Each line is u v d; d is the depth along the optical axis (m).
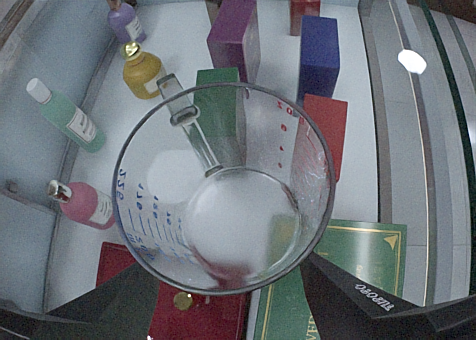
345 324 0.080
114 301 0.075
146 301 0.098
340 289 0.084
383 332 0.060
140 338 0.090
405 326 0.053
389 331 0.058
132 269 0.098
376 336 0.063
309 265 0.108
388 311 0.068
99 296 0.077
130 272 0.095
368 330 0.067
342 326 0.081
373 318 0.065
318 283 0.100
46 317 0.053
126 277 0.091
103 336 0.067
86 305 0.071
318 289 0.100
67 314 0.065
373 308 0.071
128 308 0.084
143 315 0.095
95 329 0.063
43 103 0.308
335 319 0.086
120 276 0.092
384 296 0.076
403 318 0.054
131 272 0.095
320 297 0.098
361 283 0.086
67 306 0.069
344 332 0.080
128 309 0.084
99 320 0.066
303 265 0.117
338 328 0.084
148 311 0.099
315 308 0.102
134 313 0.088
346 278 0.090
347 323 0.078
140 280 0.094
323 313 0.095
